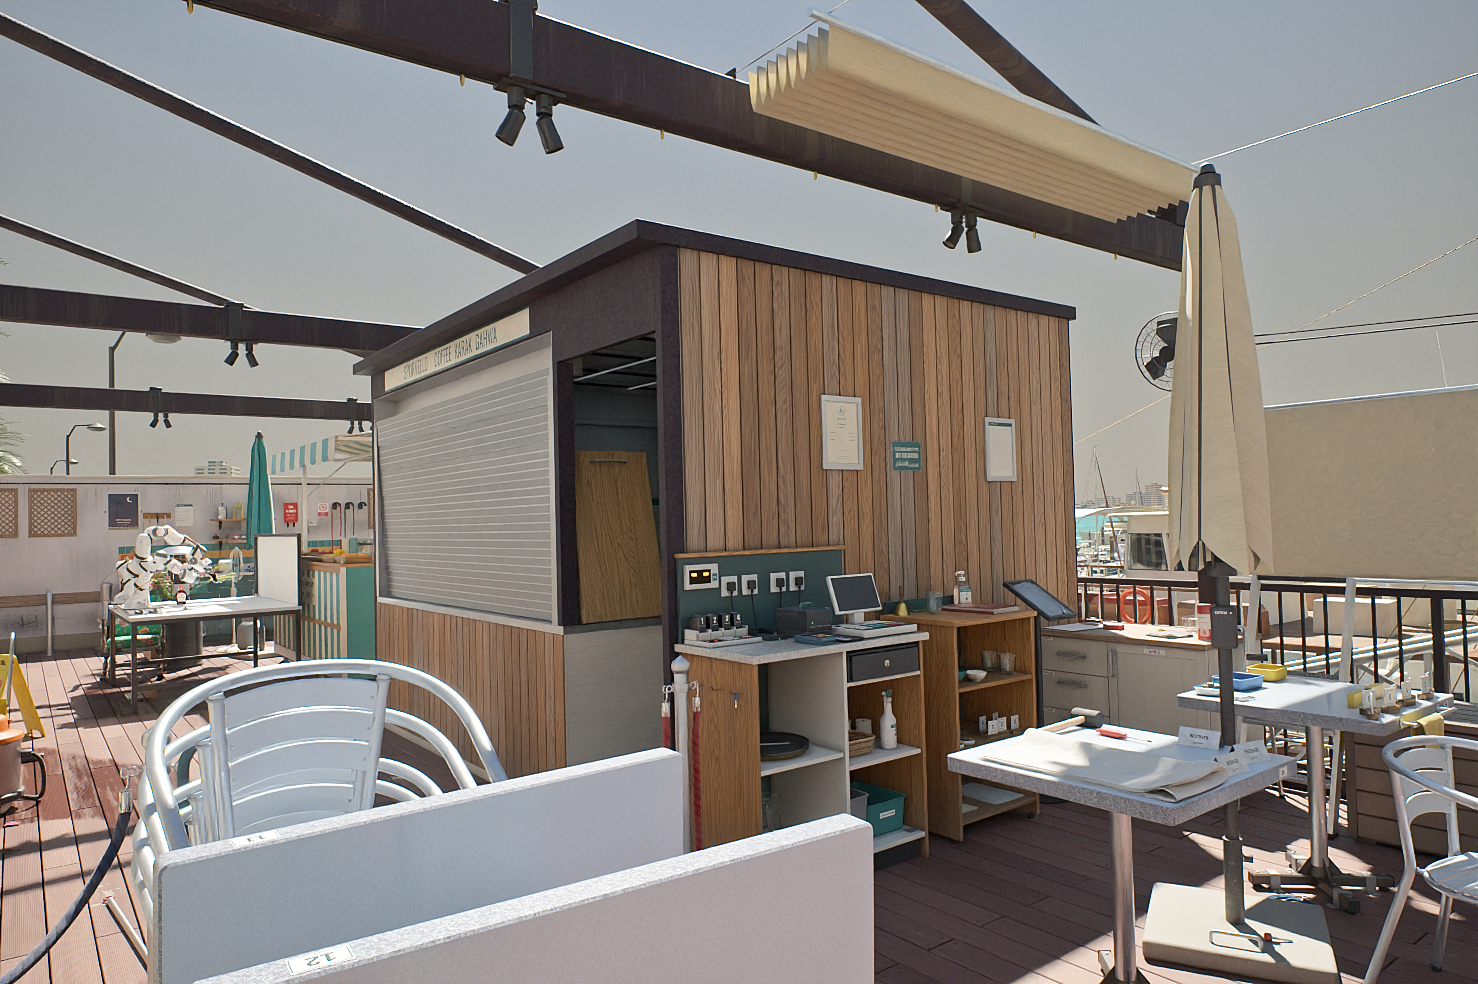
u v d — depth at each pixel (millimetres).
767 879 1016
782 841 1043
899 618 4390
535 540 4951
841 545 4417
